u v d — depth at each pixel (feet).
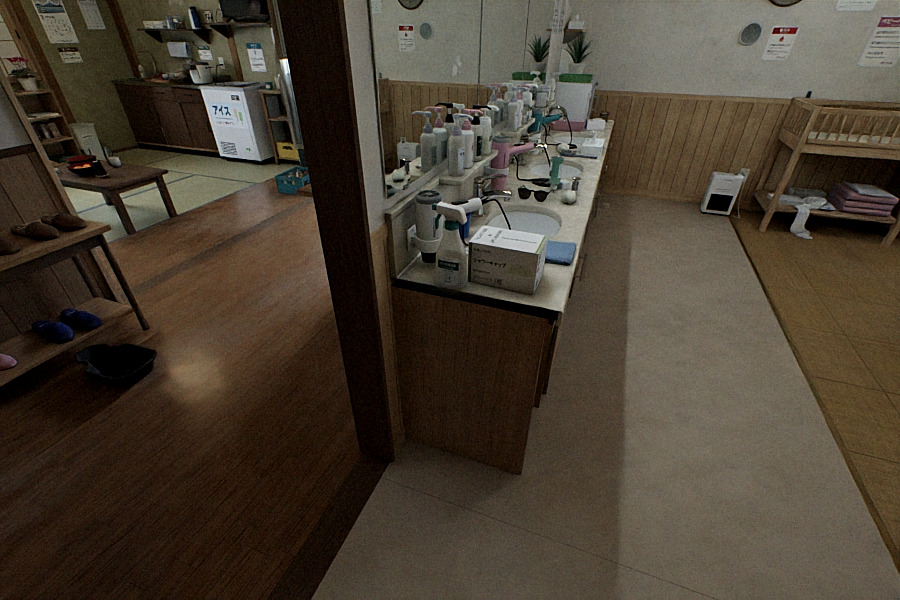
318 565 4.177
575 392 6.186
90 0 15.961
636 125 12.461
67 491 4.825
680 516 4.618
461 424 4.923
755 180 12.117
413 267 4.288
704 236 10.896
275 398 6.051
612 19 11.365
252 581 4.051
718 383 6.361
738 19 10.479
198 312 7.864
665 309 8.038
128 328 7.433
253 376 6.430
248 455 5.244
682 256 9.925
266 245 10.297
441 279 3.935
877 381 6.421
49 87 15.343
